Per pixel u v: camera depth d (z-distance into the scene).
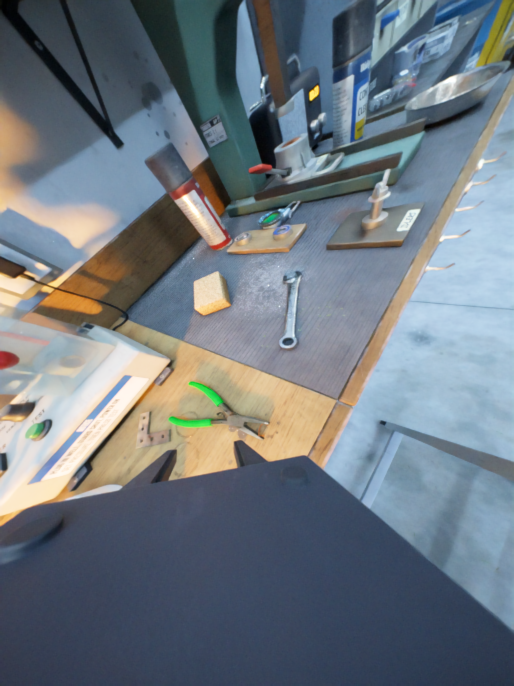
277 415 0.195
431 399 0.810
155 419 0.256
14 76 0.262
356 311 0.222
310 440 0.171
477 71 0.338
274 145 0.447
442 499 0.658
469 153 0.287
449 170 0.285
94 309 0.424
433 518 0.644
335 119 0.372
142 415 0.263
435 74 0.492
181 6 0.245
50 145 0.307
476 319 0.899
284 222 0.398
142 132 0.384
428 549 0.615
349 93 0.333
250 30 0.455
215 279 0.333
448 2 0.783
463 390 0.785
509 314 0.859
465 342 0.869
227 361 0.259
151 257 0.470
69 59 0.289
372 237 0.259
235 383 0.235
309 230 0.347
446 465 0.695
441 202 0.258
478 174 1.364
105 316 0.446
